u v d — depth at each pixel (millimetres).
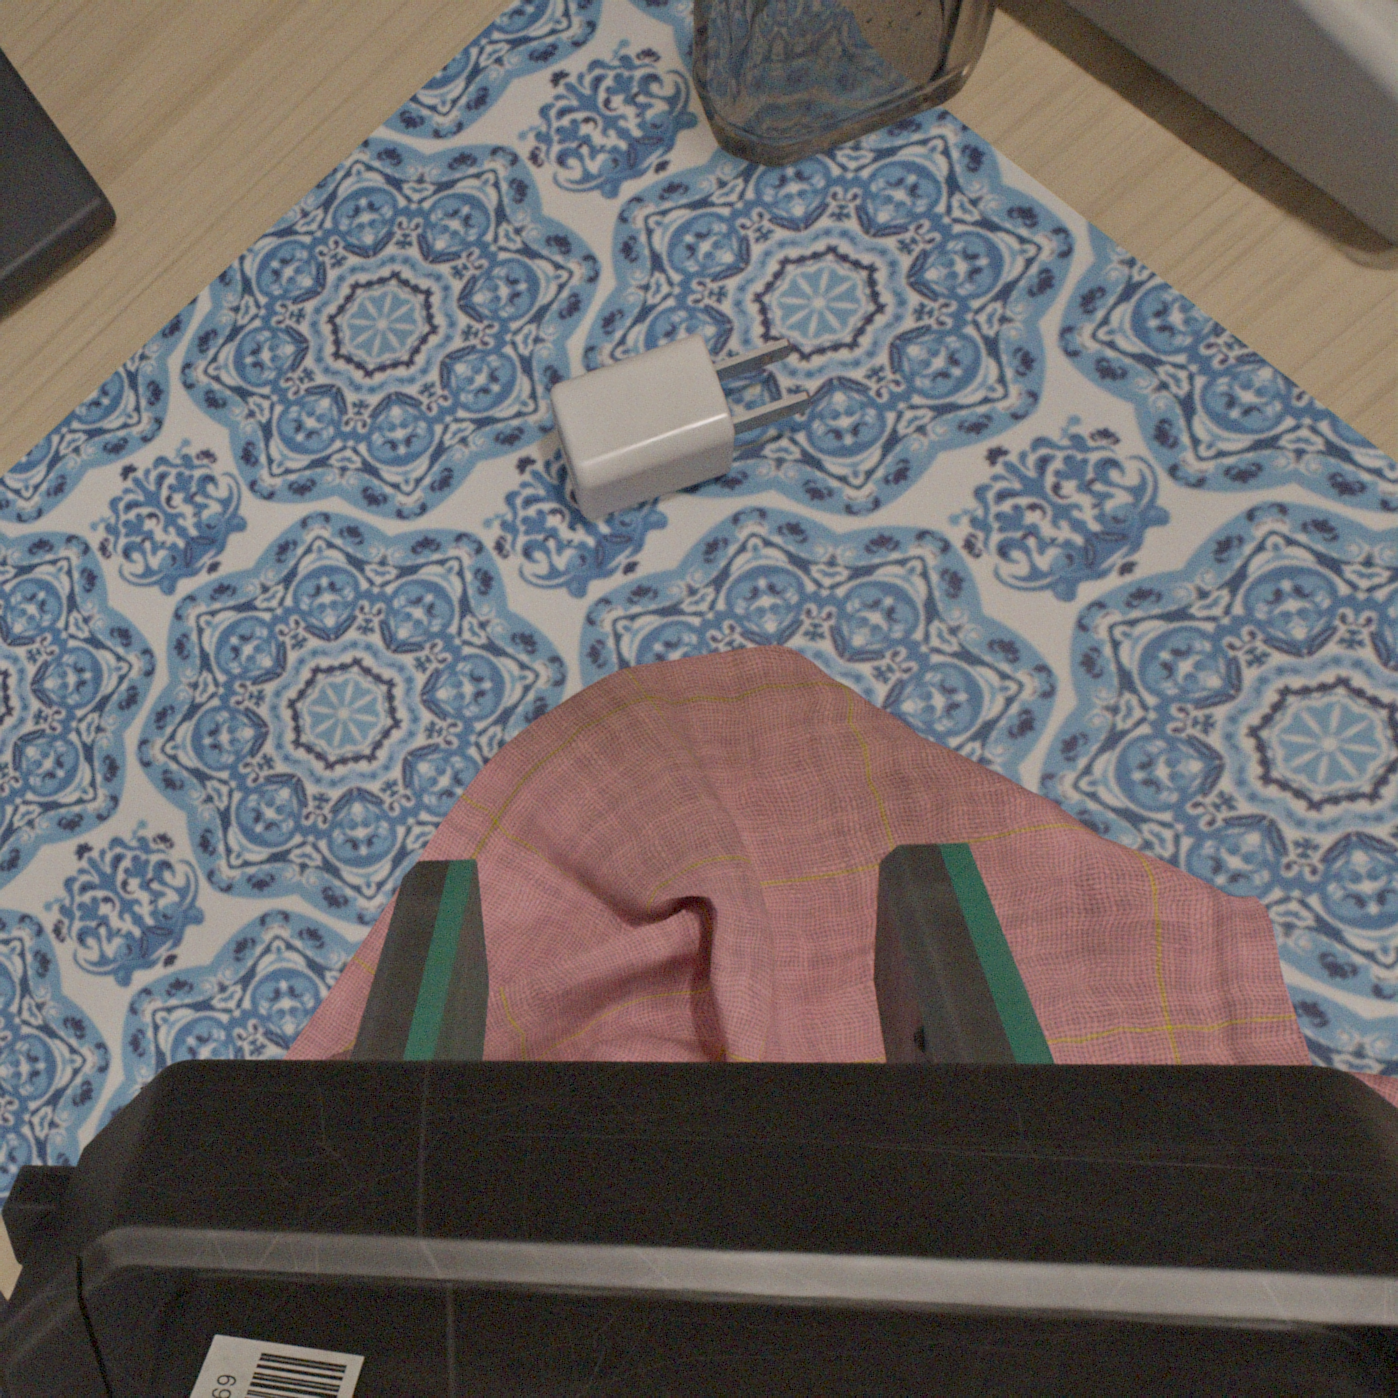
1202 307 332
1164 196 337
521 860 355
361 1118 138
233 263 401
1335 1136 115
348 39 402
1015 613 333
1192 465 327
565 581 363
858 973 320
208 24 415
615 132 375
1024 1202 116
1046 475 335
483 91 387
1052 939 310
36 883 391
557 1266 121
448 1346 119
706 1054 334
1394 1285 105
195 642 388
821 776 331
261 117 406
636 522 360
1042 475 335
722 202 365
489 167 384
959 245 347
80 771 392
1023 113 349
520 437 371
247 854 376
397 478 379
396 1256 125
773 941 317
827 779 330
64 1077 381
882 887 183
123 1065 377
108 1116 377
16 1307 144
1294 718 314
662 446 336
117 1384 141
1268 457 323
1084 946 308
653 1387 112
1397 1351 105
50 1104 381
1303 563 318
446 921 186
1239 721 317
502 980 352
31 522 407
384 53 398
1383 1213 109
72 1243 140
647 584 357
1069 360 337
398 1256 125
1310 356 324
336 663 376
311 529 383
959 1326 111
